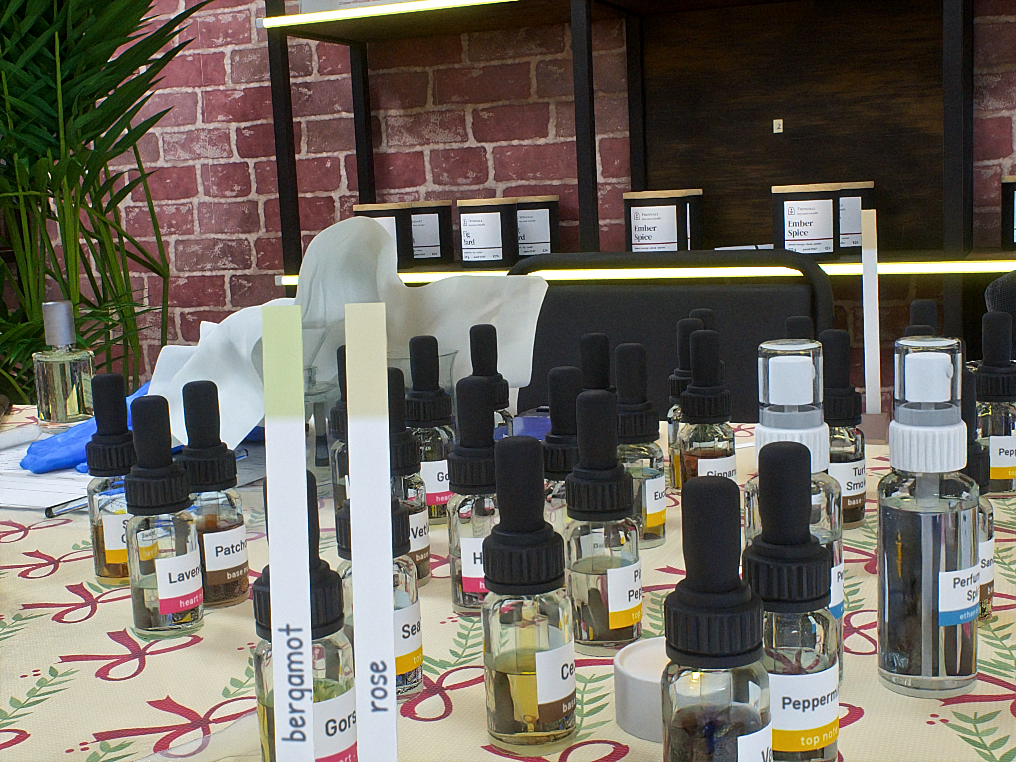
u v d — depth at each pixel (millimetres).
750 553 326
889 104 1677
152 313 2204
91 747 368
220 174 2109
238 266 2123
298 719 251
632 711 358
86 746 369
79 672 429
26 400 1716
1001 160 1657
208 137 2107
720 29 1744
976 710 364
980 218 1678
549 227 1809
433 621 464
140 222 2184
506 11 1685
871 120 1689
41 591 523
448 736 365
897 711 367
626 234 1648
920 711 366
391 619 246
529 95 1886
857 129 1697
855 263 1491
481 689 398
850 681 390
